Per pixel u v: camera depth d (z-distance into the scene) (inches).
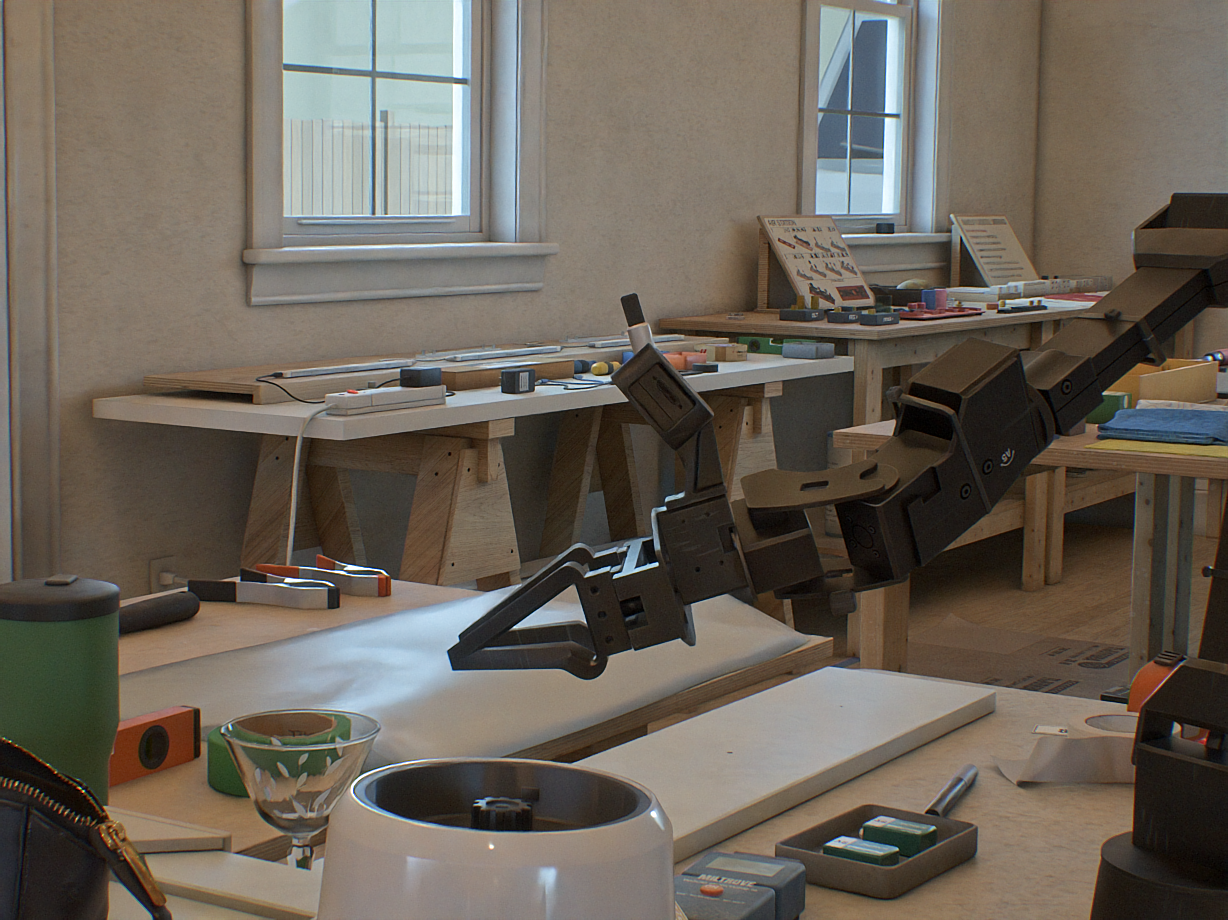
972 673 224.62
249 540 180.98
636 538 222.72
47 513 166.66
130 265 172.87
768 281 252.74
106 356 171.44
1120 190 320.33
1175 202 49.04
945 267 301.31
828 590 42.84
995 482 43.26
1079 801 66.30
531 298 219.38
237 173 182.33
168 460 178.04
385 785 39.13
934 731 73.37
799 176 264.19
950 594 268.56
